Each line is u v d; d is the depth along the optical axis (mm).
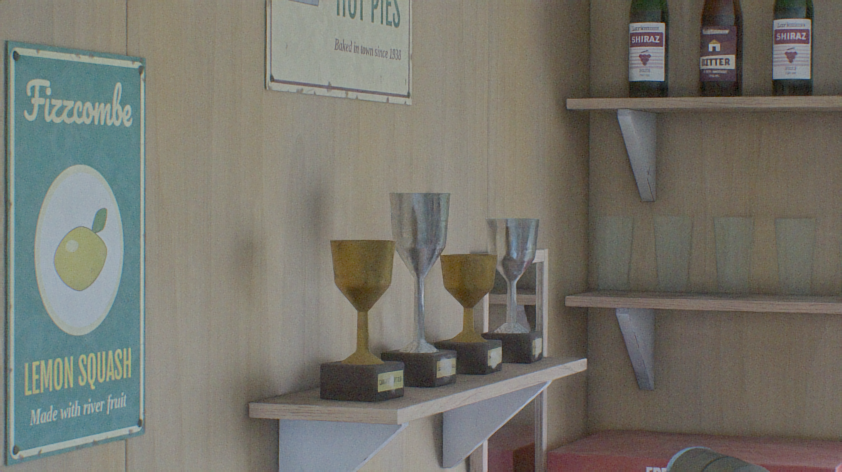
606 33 3879
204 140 2388
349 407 2453
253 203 2514
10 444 2002
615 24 3872
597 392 3899
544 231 3632
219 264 2429
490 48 3343
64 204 2091
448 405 2593
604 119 3884
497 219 3073
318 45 2686
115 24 2189
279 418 2487
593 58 3889
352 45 2794
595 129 3891
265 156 2544
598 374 3898
